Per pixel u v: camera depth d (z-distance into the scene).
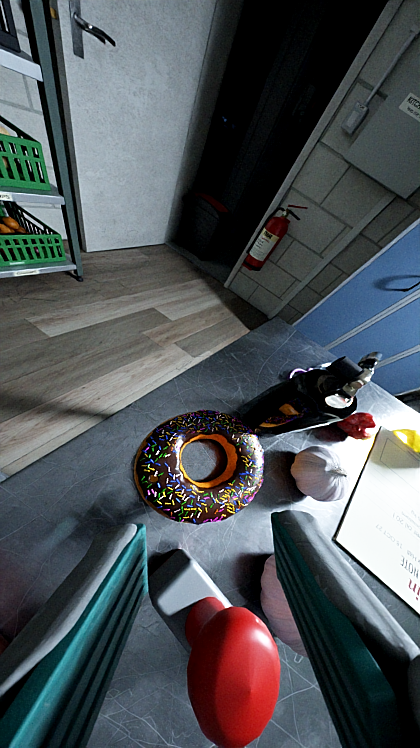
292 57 1.598
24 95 0.924
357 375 0.137
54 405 0.895
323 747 0.123
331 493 0.183
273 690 0.079
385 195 1.116
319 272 1.531
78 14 0.759
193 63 1.103
